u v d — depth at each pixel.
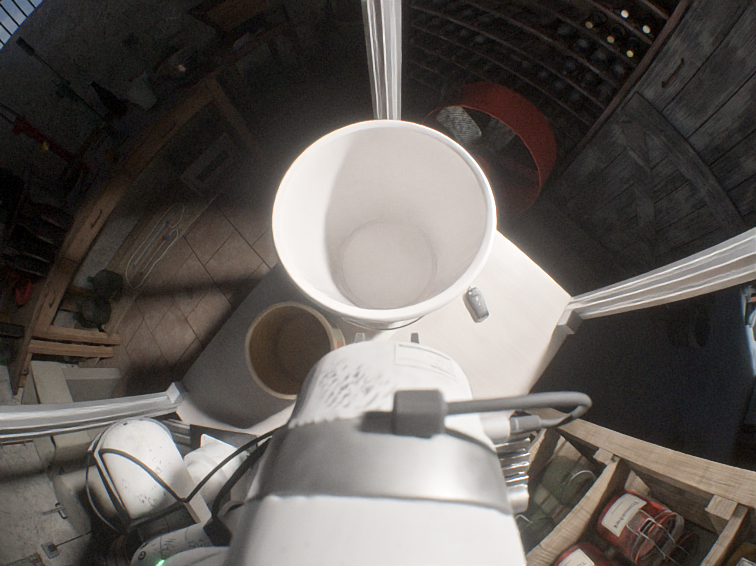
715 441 0.934
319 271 0.432
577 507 0.272
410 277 0.557
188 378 0.537
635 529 0.166
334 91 1.742
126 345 1.506
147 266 1.479
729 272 0.143
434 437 0.055
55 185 0.781
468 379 0.506
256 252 1.595
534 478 0.505
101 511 0.603
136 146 0.862
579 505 0.272
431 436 0.055
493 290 0.544
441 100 0.967
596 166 0.909
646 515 0.170
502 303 0.536
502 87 0.895
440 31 1.179
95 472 0.748
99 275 1.263
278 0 1.184
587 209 1.133
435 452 0.051
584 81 0.863
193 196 1.571
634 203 0.862
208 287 1.559
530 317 0.525
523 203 1.133
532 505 0.477
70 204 0.825
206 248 1.624
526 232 1.512
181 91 0.897
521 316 0.527
